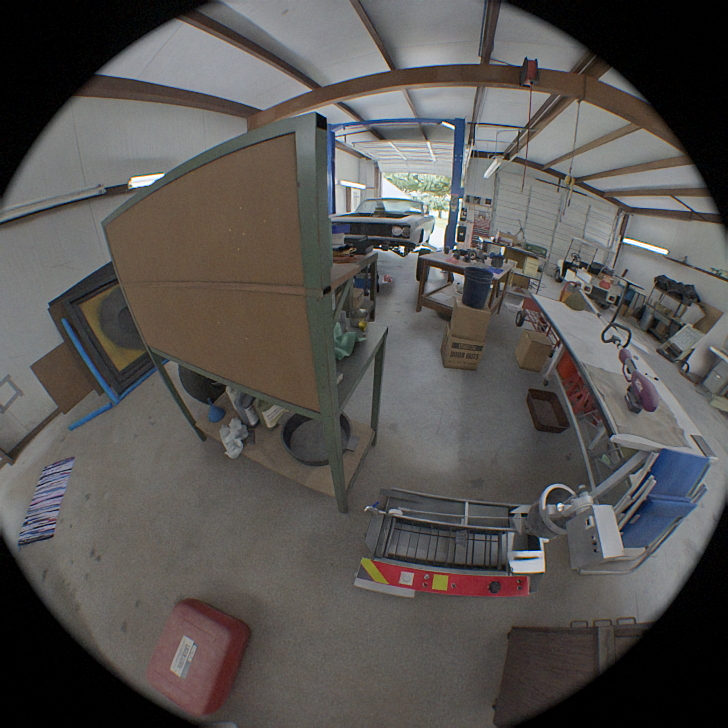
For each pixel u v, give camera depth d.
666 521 0.453
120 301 1.942
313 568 0.935
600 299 4.073
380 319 3.046
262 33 0.936
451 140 4.961
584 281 4.259
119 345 1.870
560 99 1.605
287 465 1.230
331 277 0.489
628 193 3.176
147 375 2.074
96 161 1.143
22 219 0.706
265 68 1.547
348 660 0.561
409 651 0.586
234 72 1.451
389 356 2.398
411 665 0.529
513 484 1.258
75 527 0.740
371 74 1.849
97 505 0.926
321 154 0.291
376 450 1.544
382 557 0.807
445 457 1.478
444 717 0.307
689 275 2.302
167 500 1.115
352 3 0.653
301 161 0.293
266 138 0.278
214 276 0.514
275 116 2.582
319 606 0.776
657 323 3.352
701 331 2.047
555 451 1.406
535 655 0.346
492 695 0.344
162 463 1.325
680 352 2.508
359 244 2.241
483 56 1.245
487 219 6.827
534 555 0.723
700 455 0.408
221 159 0.322
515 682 0.317
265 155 0.302
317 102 2.313
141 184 1.650
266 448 1.311
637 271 4.323
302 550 1.011
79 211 1.244
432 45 1.249
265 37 1.004
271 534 1.067
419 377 2.141
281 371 0.622
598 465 0.994
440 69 1.557
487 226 6.741
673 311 2.944
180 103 1.557
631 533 0.550
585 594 0.587
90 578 0.551
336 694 0.425
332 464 0.828
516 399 1.882
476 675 0.439
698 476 0.389
